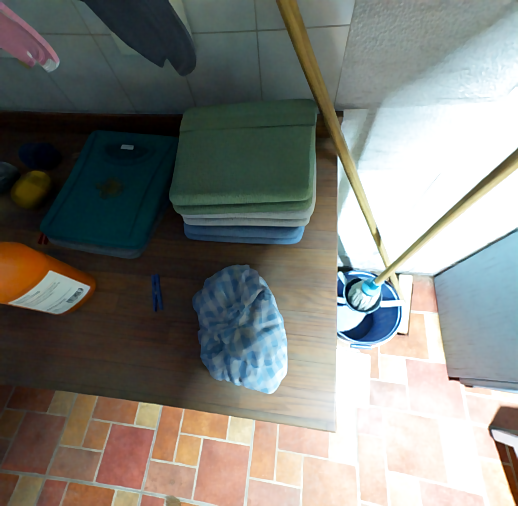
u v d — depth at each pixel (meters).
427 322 1.294
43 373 0.483
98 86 0.585
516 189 0.742
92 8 0.231
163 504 1.136
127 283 0.534
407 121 0.585
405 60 0.477
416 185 0.768
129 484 1.174
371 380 1.225
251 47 0.474
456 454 1.100
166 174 0.564
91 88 0.592
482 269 1.036
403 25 0.434
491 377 0.965
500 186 0.737
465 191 0.768
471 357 1.064
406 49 0.462
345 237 1.106
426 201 0.828
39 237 0.587
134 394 0.454
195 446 1.199
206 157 0.433
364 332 1.302
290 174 0.403
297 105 0.458
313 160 0.444
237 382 0.403
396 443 1.129
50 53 0.271
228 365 0.406
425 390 1.189
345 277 1.140
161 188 0.551
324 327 0.463
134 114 0.633
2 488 1.227
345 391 0.960
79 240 0.541
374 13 0.424
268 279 0.506
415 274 1.376
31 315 0.529
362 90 0.532
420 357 1.240
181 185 0.418
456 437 1.120
